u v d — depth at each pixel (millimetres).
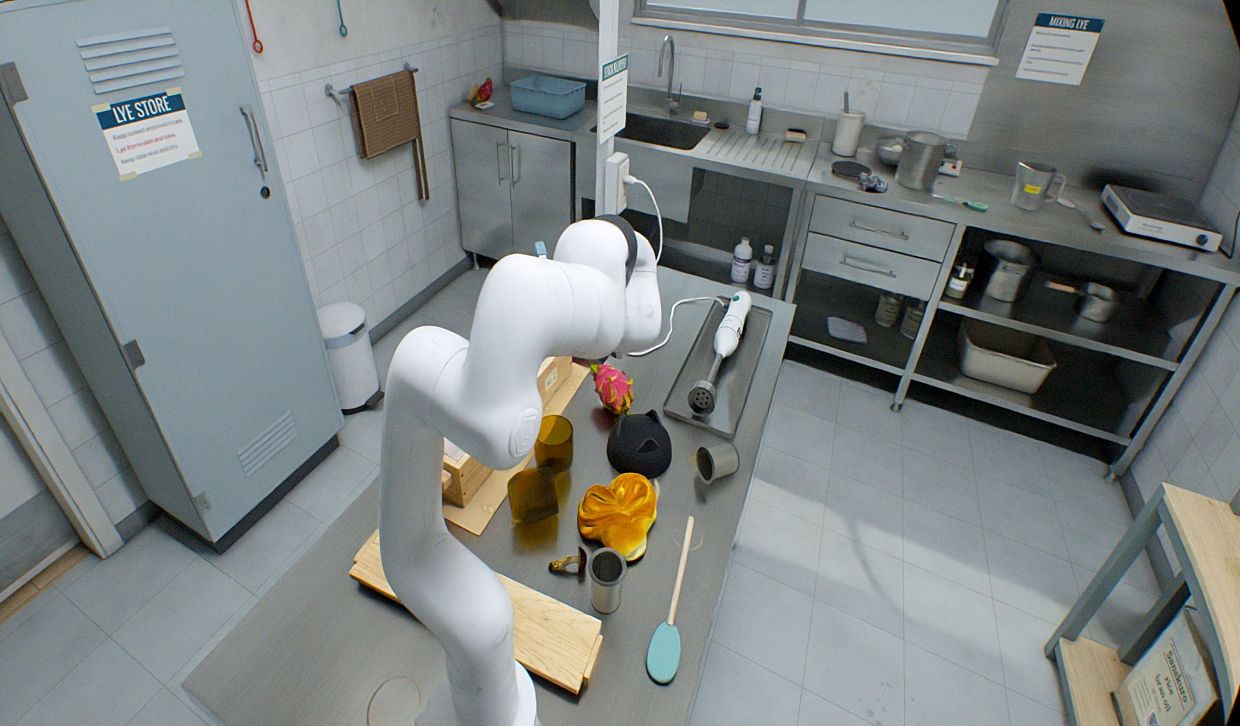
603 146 1557
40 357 1644
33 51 1190
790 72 2726
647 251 648
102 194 1366
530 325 457
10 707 1560
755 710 1614
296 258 1915
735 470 1061
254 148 1692
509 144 2971
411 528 589
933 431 2534
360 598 865
